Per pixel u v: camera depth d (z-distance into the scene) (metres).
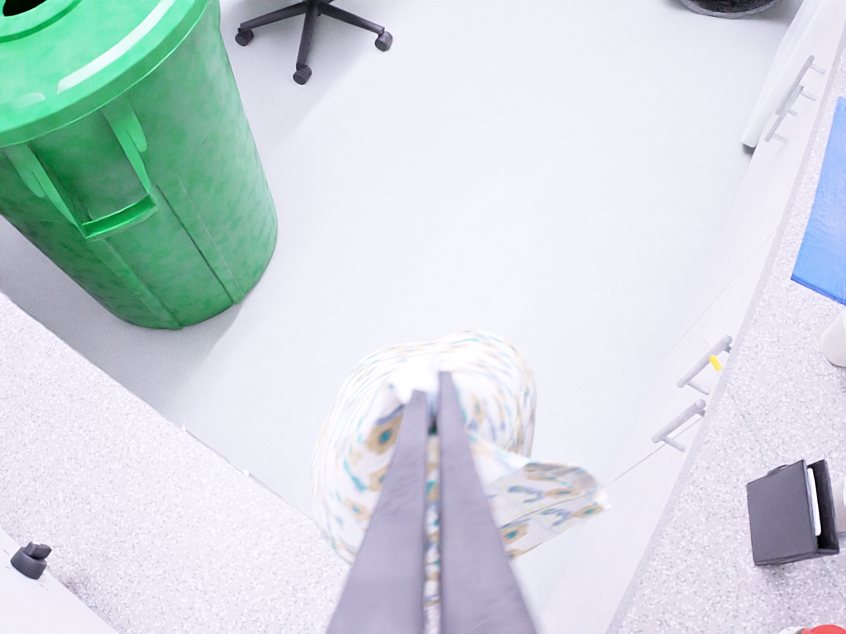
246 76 2.046
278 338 1.634
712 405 0.635
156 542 0.557
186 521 0.565
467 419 0.207
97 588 0.537
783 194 1.021
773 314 0.655
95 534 0.558
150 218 1.212
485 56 2.076
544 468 0.230
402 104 1.981
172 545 0.556
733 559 0.548
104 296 1.461
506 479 0.221
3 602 0.375
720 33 2.145
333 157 1.890
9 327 0.652
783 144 1.266
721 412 0.609
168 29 0.932
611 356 1.609
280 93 2.008
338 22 2.157
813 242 0.691
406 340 1.631
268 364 1.603
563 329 1.642
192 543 0.557
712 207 1.810
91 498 0.573
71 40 0.930
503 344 0.358
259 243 1.611
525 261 1.731
